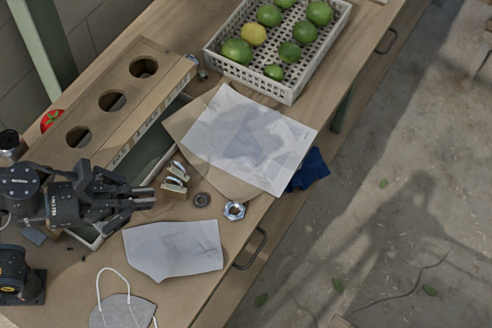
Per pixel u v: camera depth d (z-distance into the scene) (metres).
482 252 2.131
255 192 1.279
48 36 1.321
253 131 1.367
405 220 2.197
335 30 1.458
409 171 2.311
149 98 1.248
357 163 2.326
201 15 1.566
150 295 1.157
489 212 2.220
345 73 1.468
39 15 1.255
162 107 1.263
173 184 1.291
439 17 2.774
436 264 2.104
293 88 1.433
